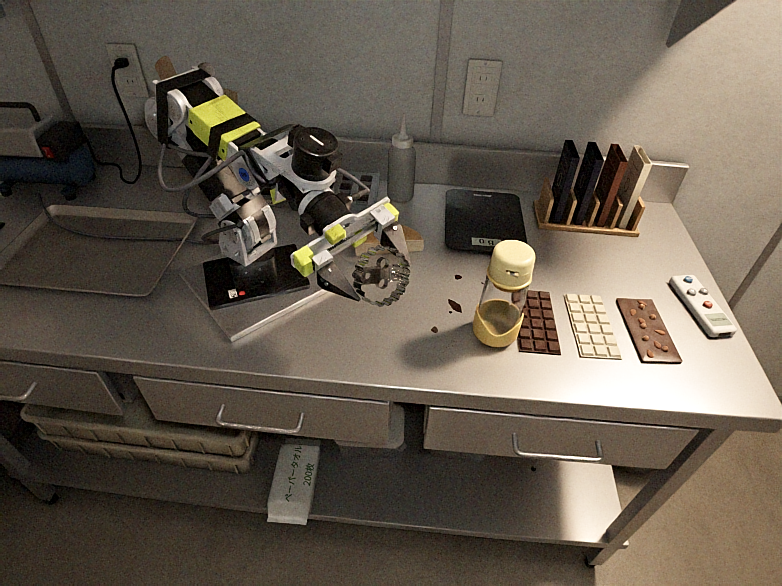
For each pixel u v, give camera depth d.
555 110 1.069
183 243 1.008
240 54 1.050
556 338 0.833
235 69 1.074
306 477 1.261
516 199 1.122
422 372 0.785
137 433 1.202
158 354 0.797
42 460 1.331
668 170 1.105
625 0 0.907
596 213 1.069
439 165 1.157
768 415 0.736
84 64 1.093
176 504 1.456
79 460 1.336
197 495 1.279
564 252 1.015
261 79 1.084
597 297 0.908
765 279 1.324
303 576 1.324
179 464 1.326
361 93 1.086
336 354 0.807
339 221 0.642
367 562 1.355
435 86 1.057
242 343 0.819
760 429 0.752
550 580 1.328
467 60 1.015
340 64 1.046
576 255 1.009
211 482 1.306
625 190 1.036
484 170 1.154
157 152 1.203
